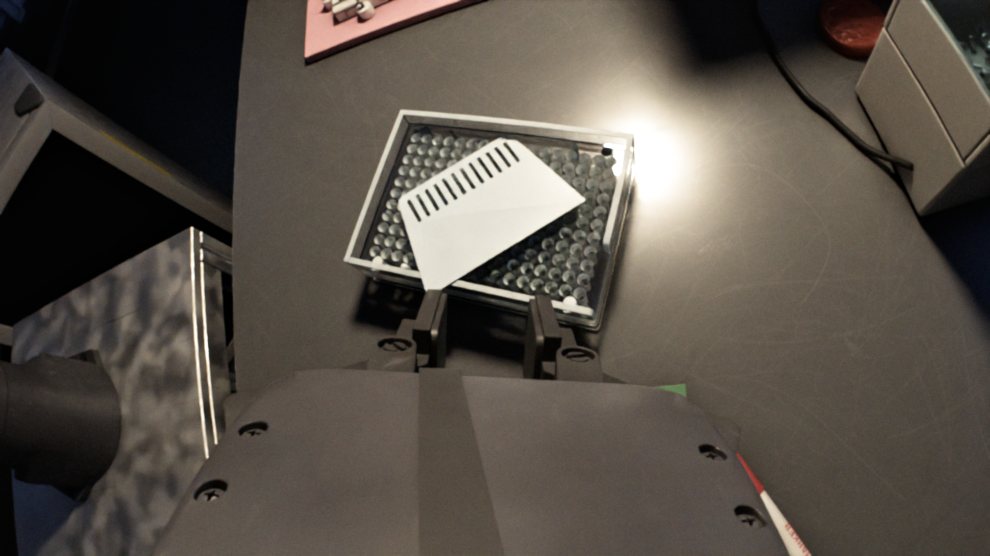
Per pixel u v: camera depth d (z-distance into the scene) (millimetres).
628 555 65
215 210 1198
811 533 327
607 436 95
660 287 407
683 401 115
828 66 424
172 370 541
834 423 345
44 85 864
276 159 546
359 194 503
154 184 1026
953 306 342
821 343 364
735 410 367
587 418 102
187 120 1890
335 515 69
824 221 388
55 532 525
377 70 547
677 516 74
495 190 416
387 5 560
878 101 373
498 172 423
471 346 431
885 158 377
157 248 601
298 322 479
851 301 366
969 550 288
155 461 513
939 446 318
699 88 448
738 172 418
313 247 499
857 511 322
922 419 327
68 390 497
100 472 522
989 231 347
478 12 537
